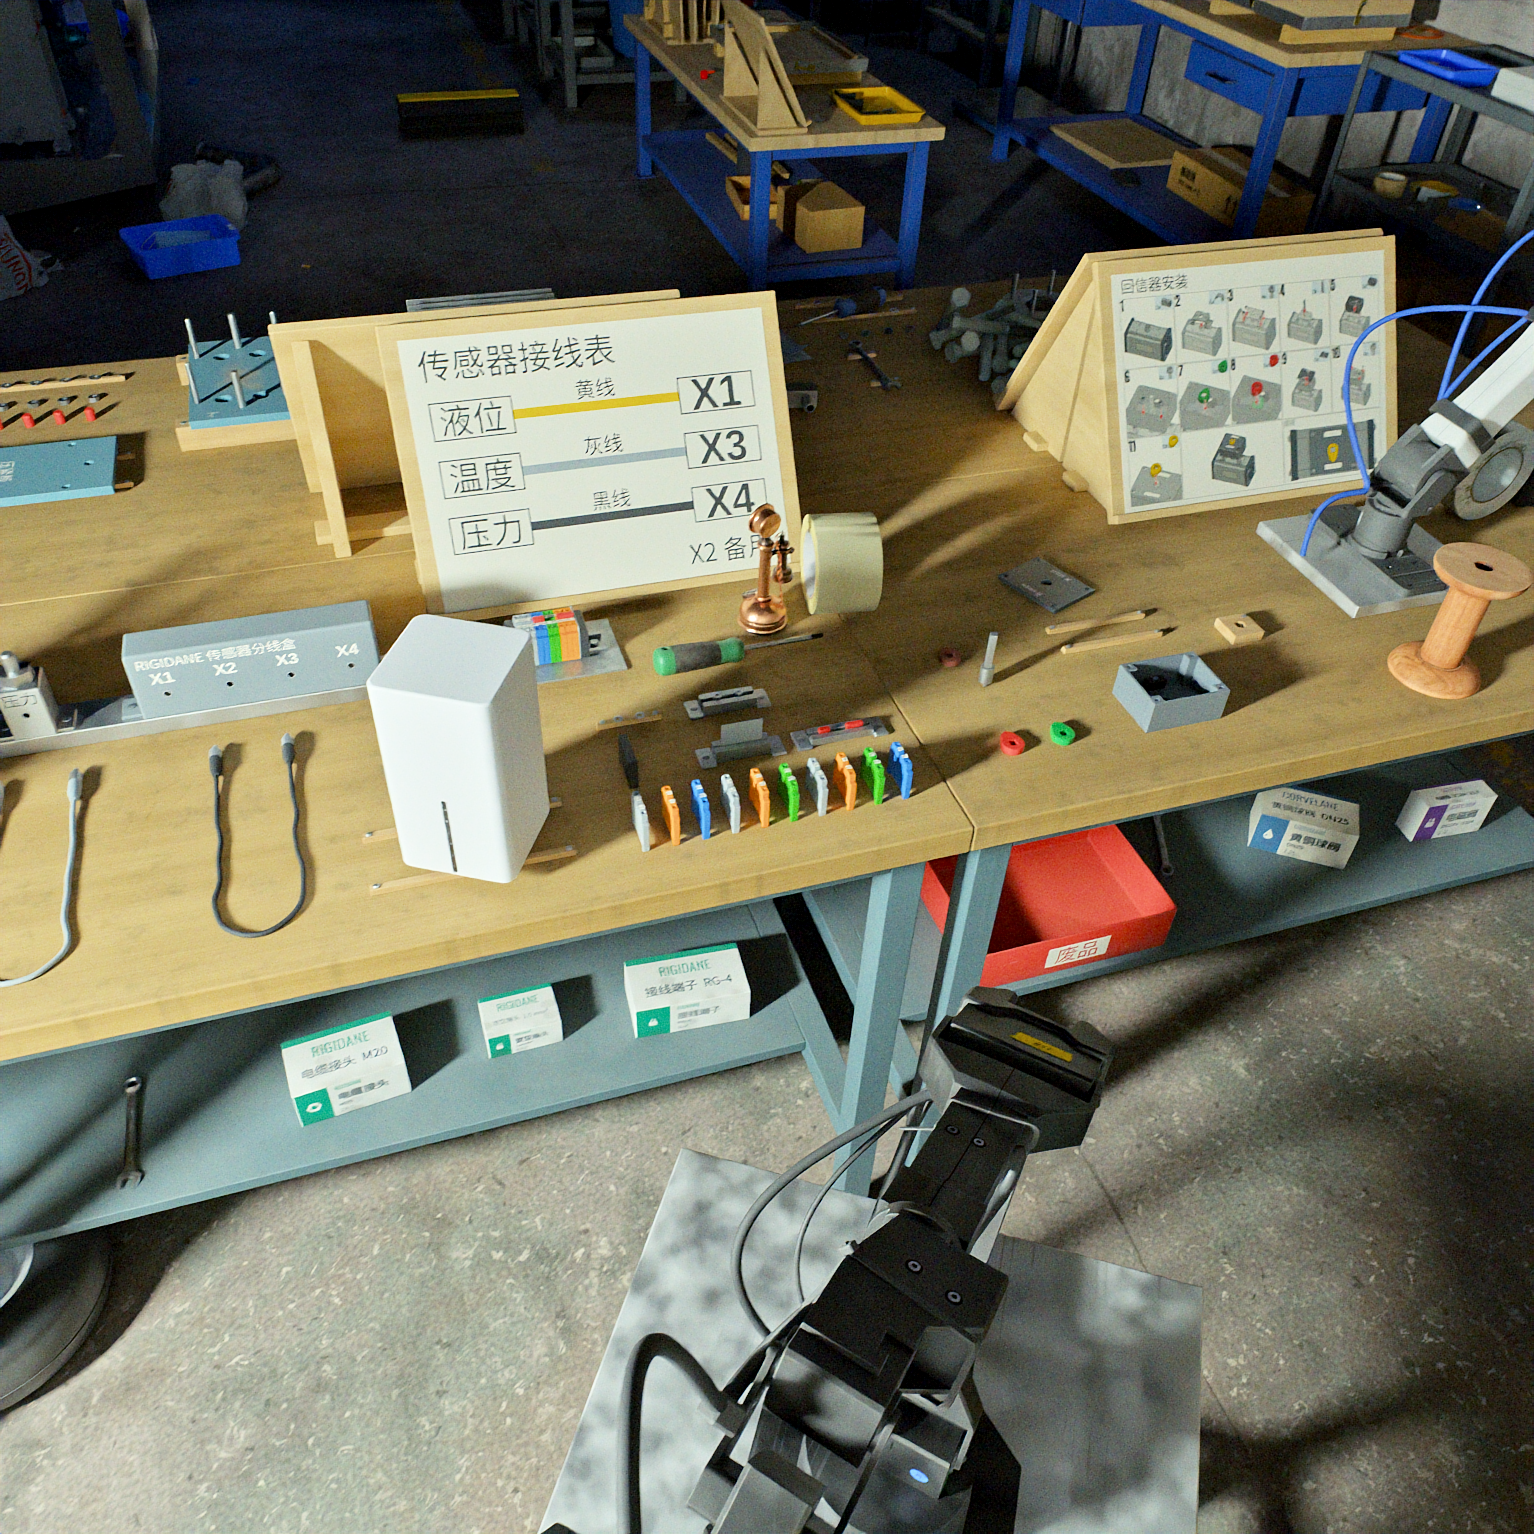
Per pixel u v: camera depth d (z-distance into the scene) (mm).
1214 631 1552
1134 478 1710
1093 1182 1890
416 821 1150
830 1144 833
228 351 1910
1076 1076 754
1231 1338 1724
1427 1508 1576
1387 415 1807
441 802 1127
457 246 4540
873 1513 900
